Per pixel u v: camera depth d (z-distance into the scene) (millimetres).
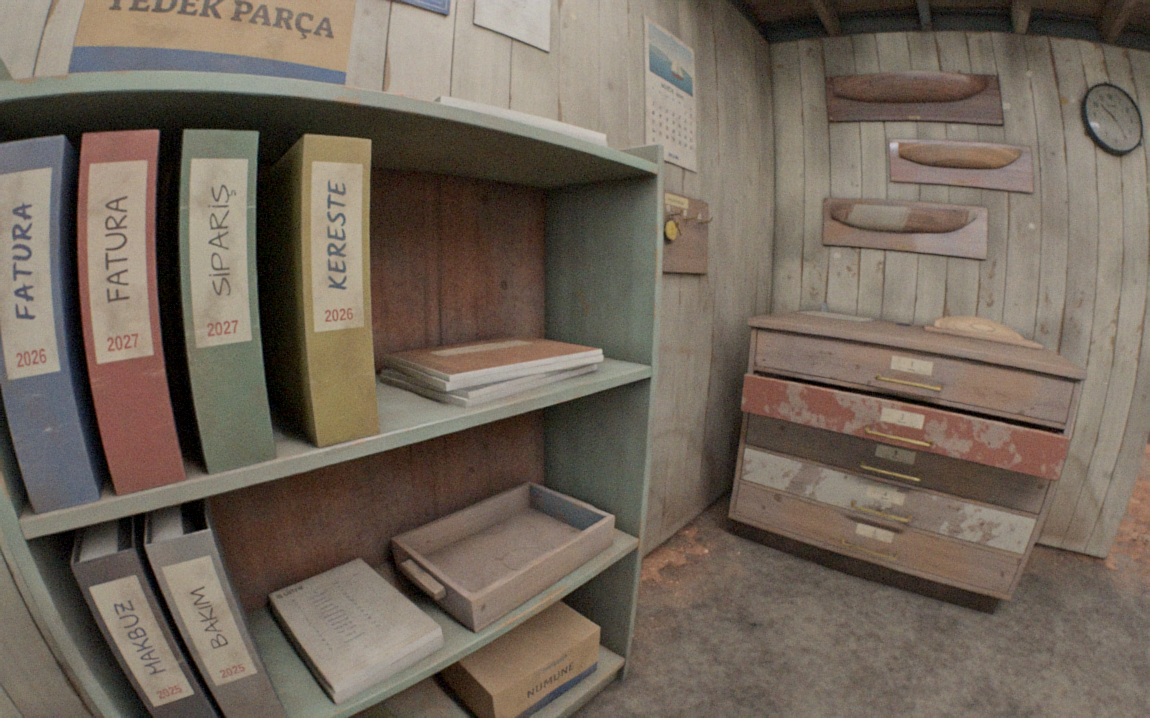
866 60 1546
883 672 941
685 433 1652
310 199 393
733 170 1650
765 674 1023
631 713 940
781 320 1484
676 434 1603
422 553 844
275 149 513
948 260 1516
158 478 321
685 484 1735
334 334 438
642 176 810
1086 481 1139
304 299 409
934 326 1465
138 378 301
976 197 1374
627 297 879
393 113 439
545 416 1087
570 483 1064
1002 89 1160
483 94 822
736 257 1757
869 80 1491
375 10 623
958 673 851
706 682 1022
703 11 1363
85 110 236
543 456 1111
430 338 837
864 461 1305
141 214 280
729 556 1592
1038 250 1223
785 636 1156
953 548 1101
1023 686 709
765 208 1937
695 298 1549
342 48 408
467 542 905
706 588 1418
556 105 963
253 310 374
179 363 470
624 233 859
